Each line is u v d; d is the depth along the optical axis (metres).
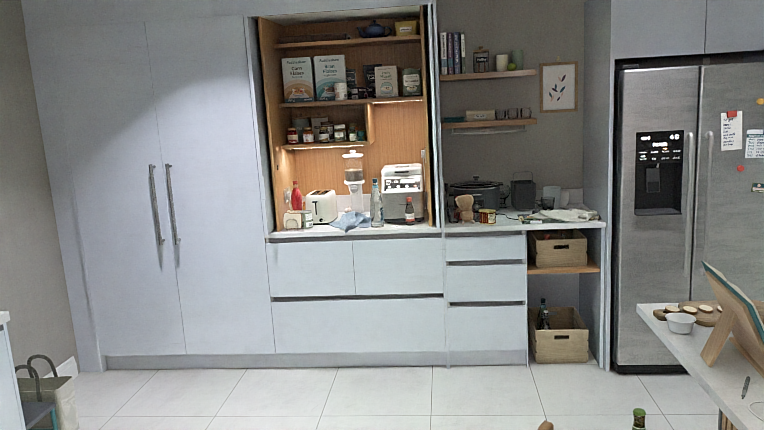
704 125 3.319
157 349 4.033
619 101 3.392
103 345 4.063
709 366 1.741
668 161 3.371
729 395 1.589
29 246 3.686
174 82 3.670
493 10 3.995
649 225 3.451
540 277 4.309
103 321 4.028
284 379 3.868
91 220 3.895
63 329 3.981
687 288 3.503
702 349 1.860
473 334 3.816
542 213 3.798
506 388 3.595
